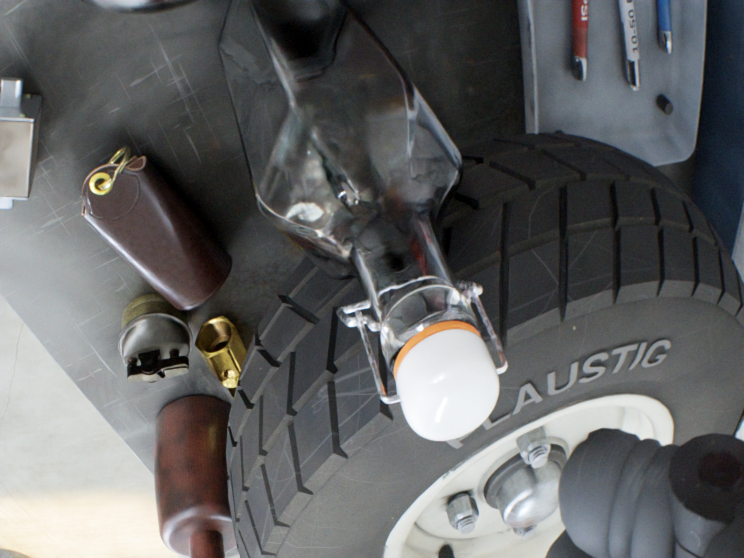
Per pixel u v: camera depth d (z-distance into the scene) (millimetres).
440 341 147
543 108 336
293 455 285
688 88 291
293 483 287
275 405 297
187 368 429
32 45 284
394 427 253
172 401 532
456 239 235
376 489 283
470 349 144
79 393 1830
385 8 289
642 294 205
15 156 307
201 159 361
